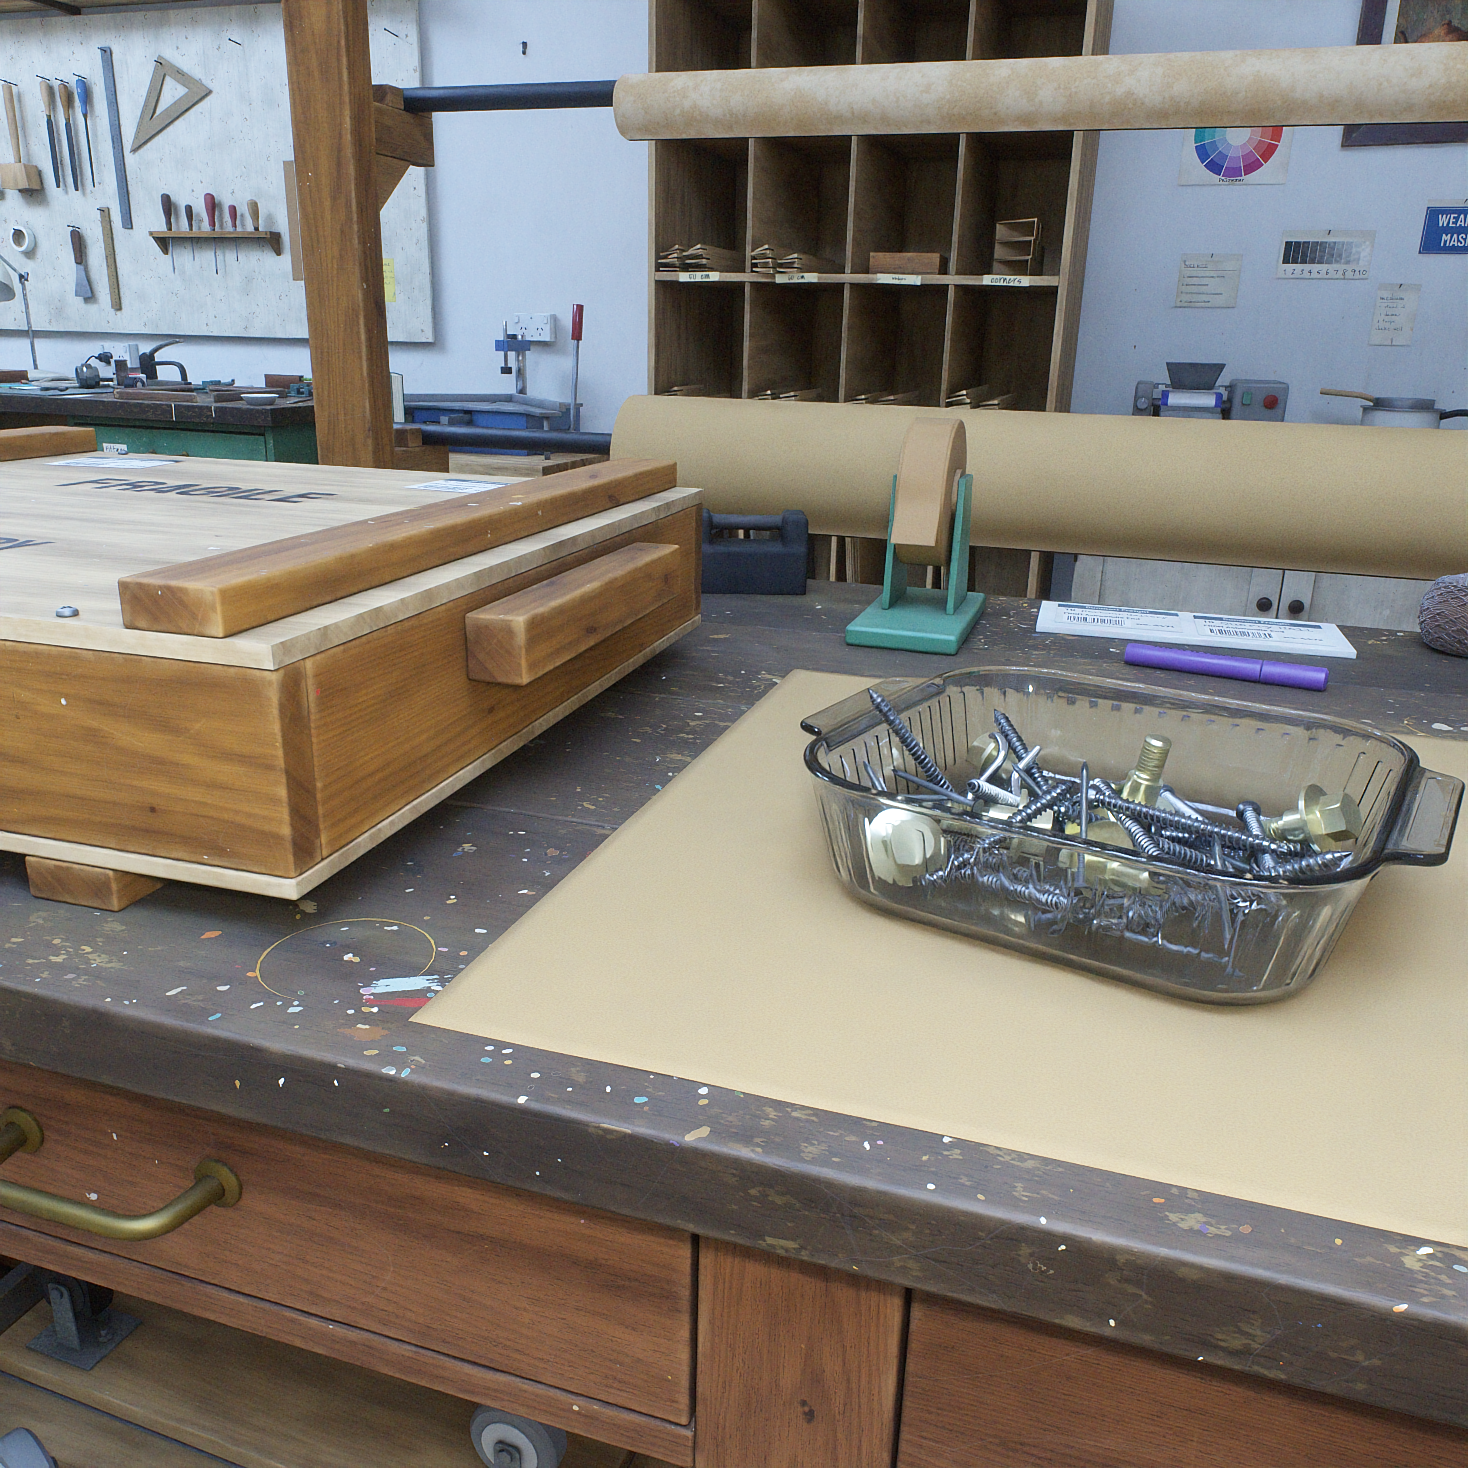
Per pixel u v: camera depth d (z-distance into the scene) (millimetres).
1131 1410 386
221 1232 498
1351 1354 316
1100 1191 347
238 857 465
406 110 1356
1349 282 2881
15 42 3754
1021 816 503
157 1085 428
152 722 457
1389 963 478
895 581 1008
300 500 775
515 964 461
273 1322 505
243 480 863
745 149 2933
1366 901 531
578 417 3470
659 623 823
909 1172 352
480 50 3355
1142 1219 336
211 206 3669
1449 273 2814
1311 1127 377
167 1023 419
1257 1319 322
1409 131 2738
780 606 1070
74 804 481
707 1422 445
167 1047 421
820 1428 429
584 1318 449
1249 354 2990
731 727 741
